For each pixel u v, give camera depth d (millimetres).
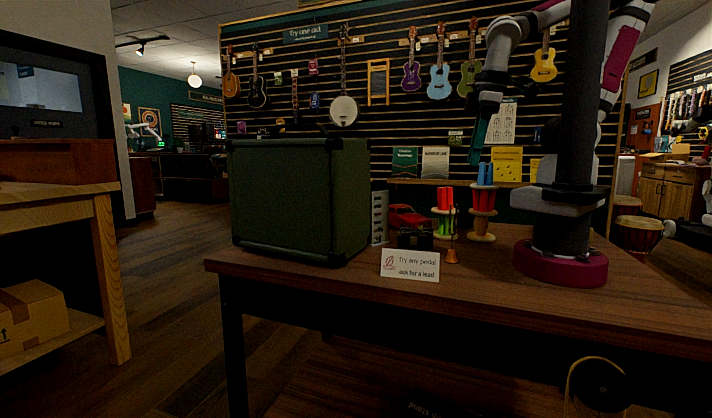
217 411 1145
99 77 3512
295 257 718
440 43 2315
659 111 4480
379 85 2592
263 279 661
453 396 985
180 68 6852
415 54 2484
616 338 442
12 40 2836
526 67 2225
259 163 687
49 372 1349
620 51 549
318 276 611
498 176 2349
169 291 2109
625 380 439
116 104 3714
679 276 2311
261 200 700
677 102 4114
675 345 419
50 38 3107
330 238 627
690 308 484
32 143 1197
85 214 1256
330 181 608
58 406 1171
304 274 622
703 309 481
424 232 771
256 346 1519
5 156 1337
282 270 642
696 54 3964
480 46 2311
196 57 6029
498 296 526
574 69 475
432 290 549
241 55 3046
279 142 648
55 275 1492
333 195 604
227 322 746
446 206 857
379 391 1007
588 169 485
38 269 1540
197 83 6354
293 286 635
